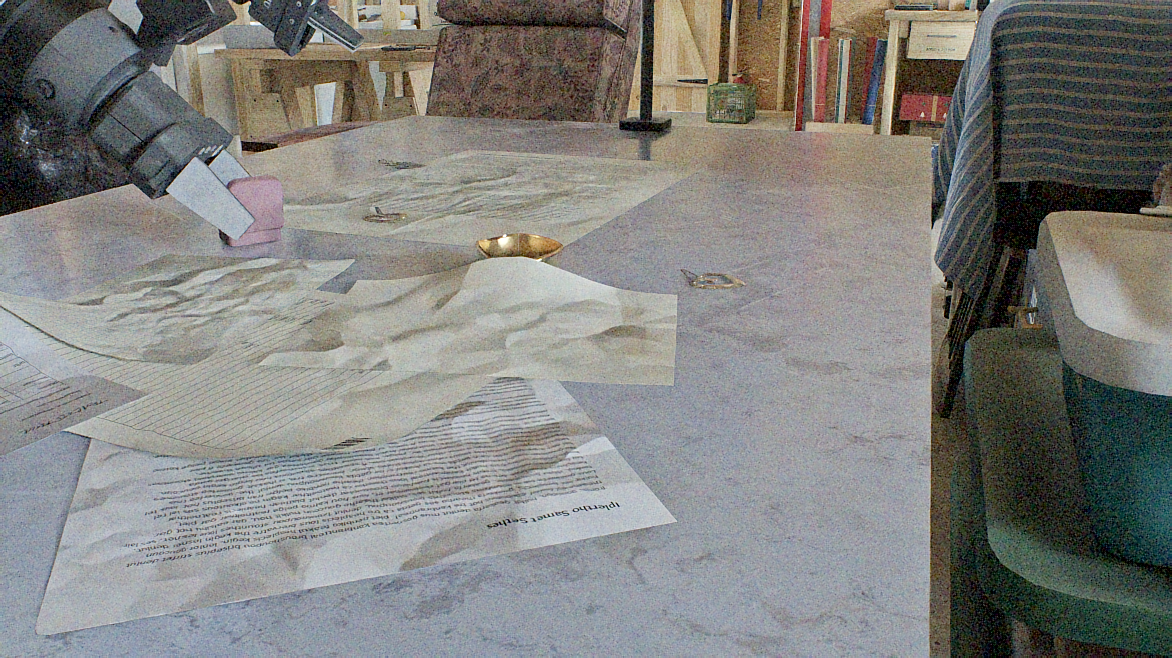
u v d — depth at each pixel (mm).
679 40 8057
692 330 551
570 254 710
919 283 639
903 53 4657
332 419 432
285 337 536
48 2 663
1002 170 2013
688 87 8154
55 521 352
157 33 677
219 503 363
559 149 1182
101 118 679
